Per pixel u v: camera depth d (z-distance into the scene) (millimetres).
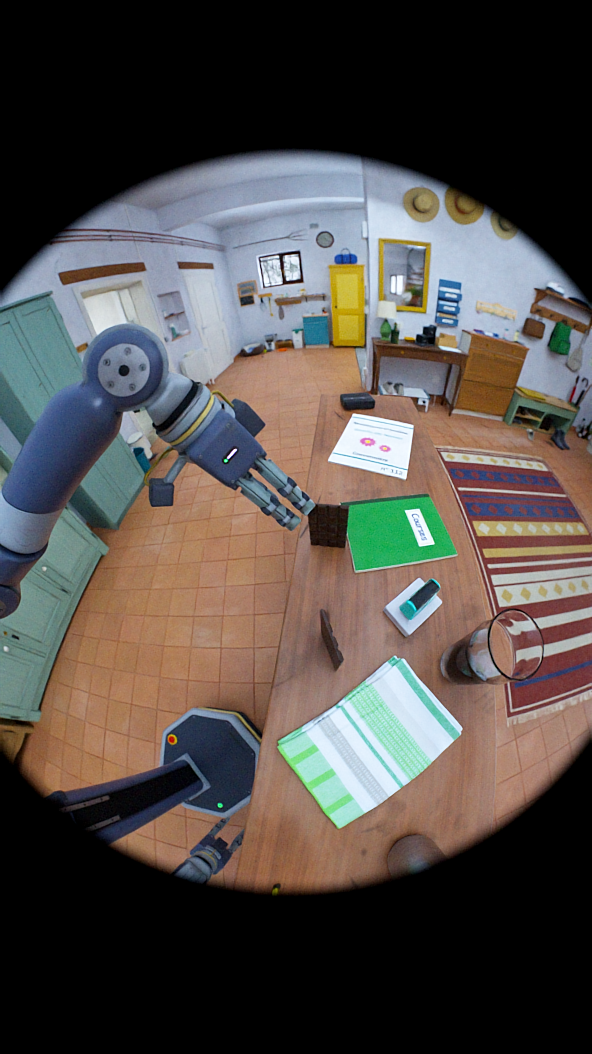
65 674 1158
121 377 131
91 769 772
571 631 925
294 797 222
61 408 122
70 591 1424
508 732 731
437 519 480
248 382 3793
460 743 231
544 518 1486
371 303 2019
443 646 333
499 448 2102
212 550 1722
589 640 840
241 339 5142
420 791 200
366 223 1352
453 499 518
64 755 793
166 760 711
